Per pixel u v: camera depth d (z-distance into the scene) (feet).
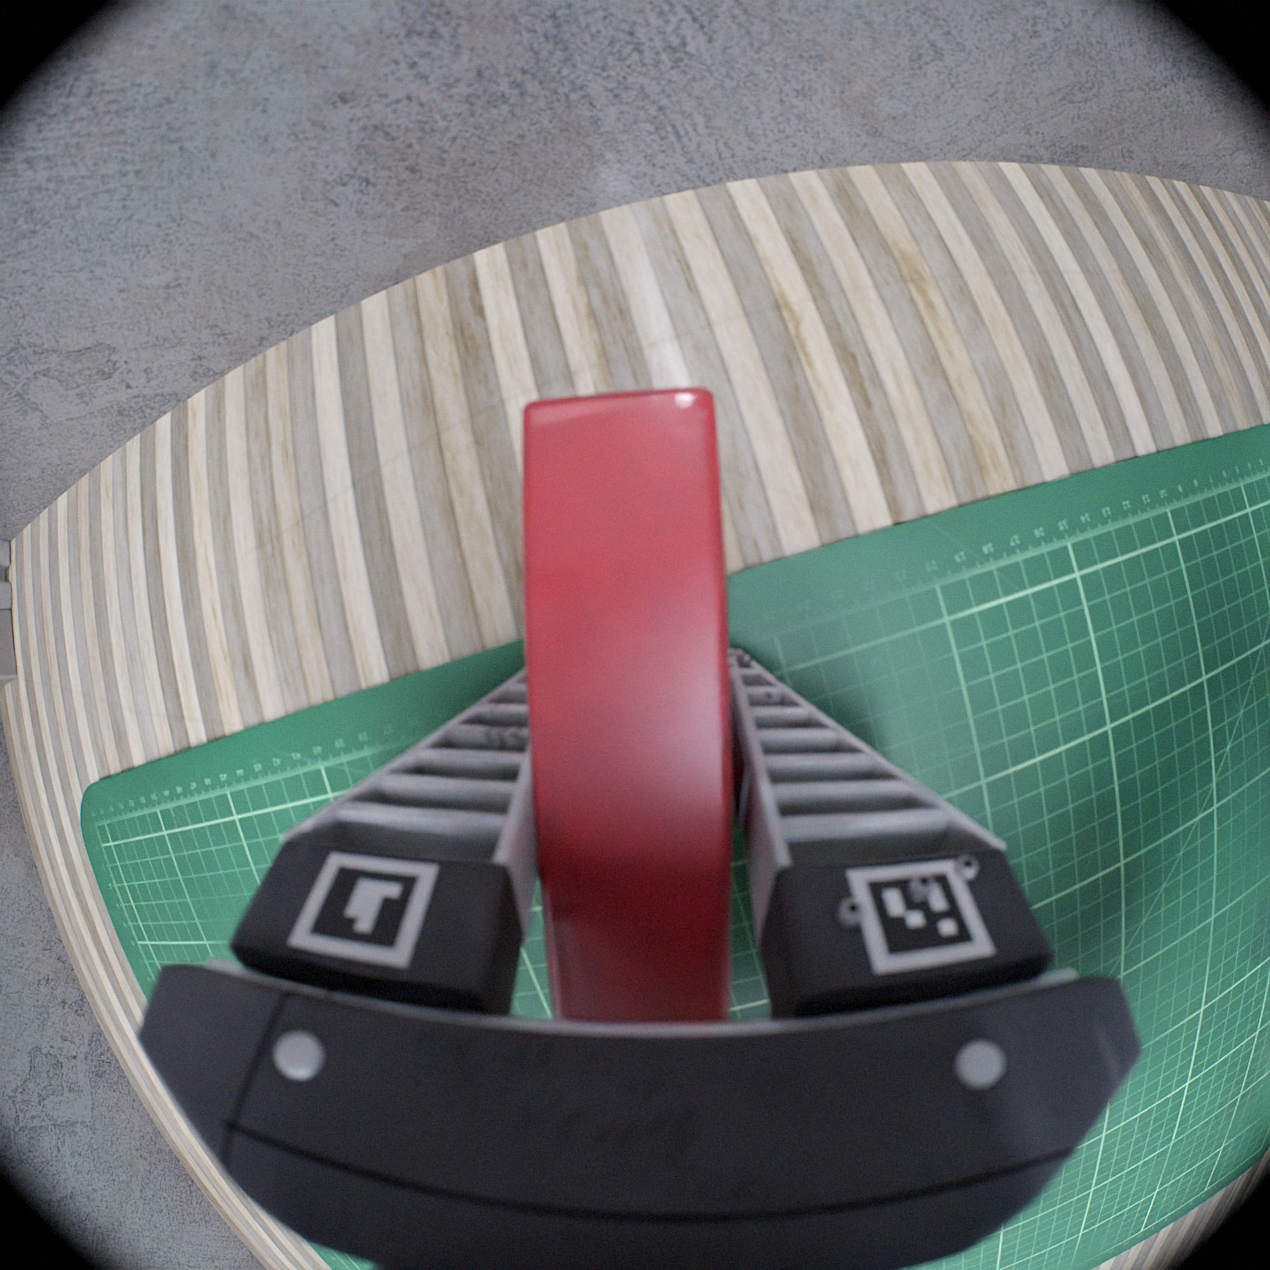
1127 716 0.499
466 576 0.589
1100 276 0.499
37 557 0.692
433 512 0.593
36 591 0.692
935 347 0.531
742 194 0.552
